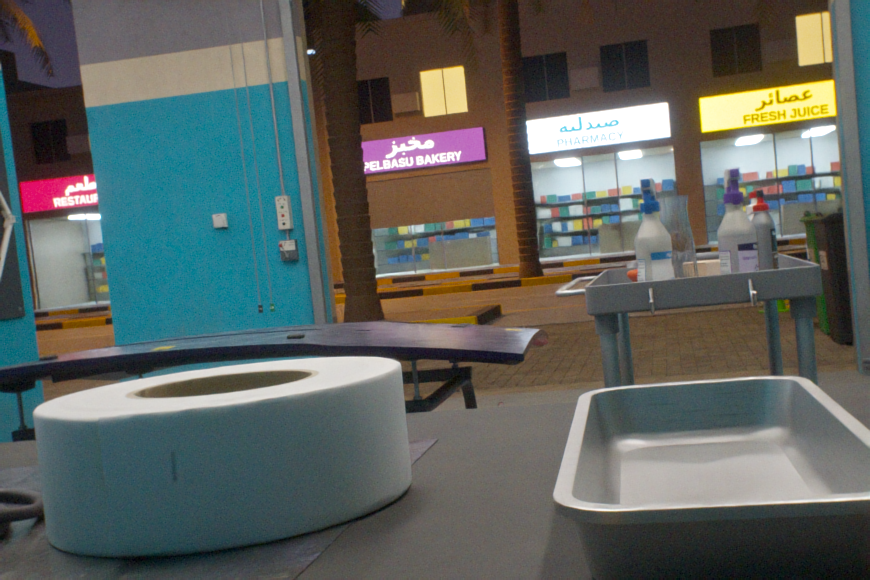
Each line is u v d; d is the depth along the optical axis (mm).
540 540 367
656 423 490
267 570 363
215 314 6974
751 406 483
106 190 7067
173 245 6999
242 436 393
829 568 282
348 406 417
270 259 6868
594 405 481
